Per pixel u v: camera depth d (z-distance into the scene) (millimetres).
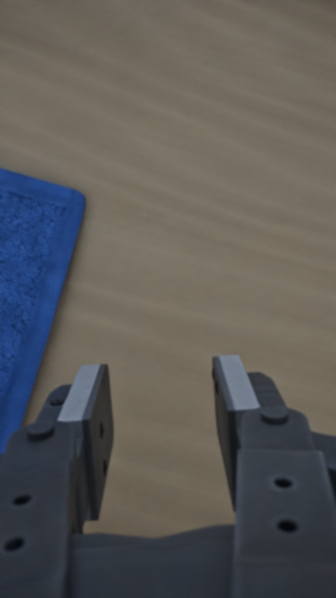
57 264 190
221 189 200
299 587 56
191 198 199
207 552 74
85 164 197
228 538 78
